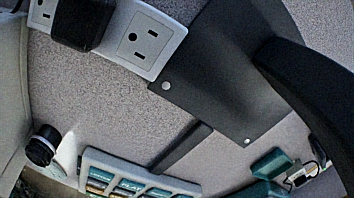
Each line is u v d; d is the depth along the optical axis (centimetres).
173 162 22.6
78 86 14.0
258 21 8.0
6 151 11.3
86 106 16.1
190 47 10.6
